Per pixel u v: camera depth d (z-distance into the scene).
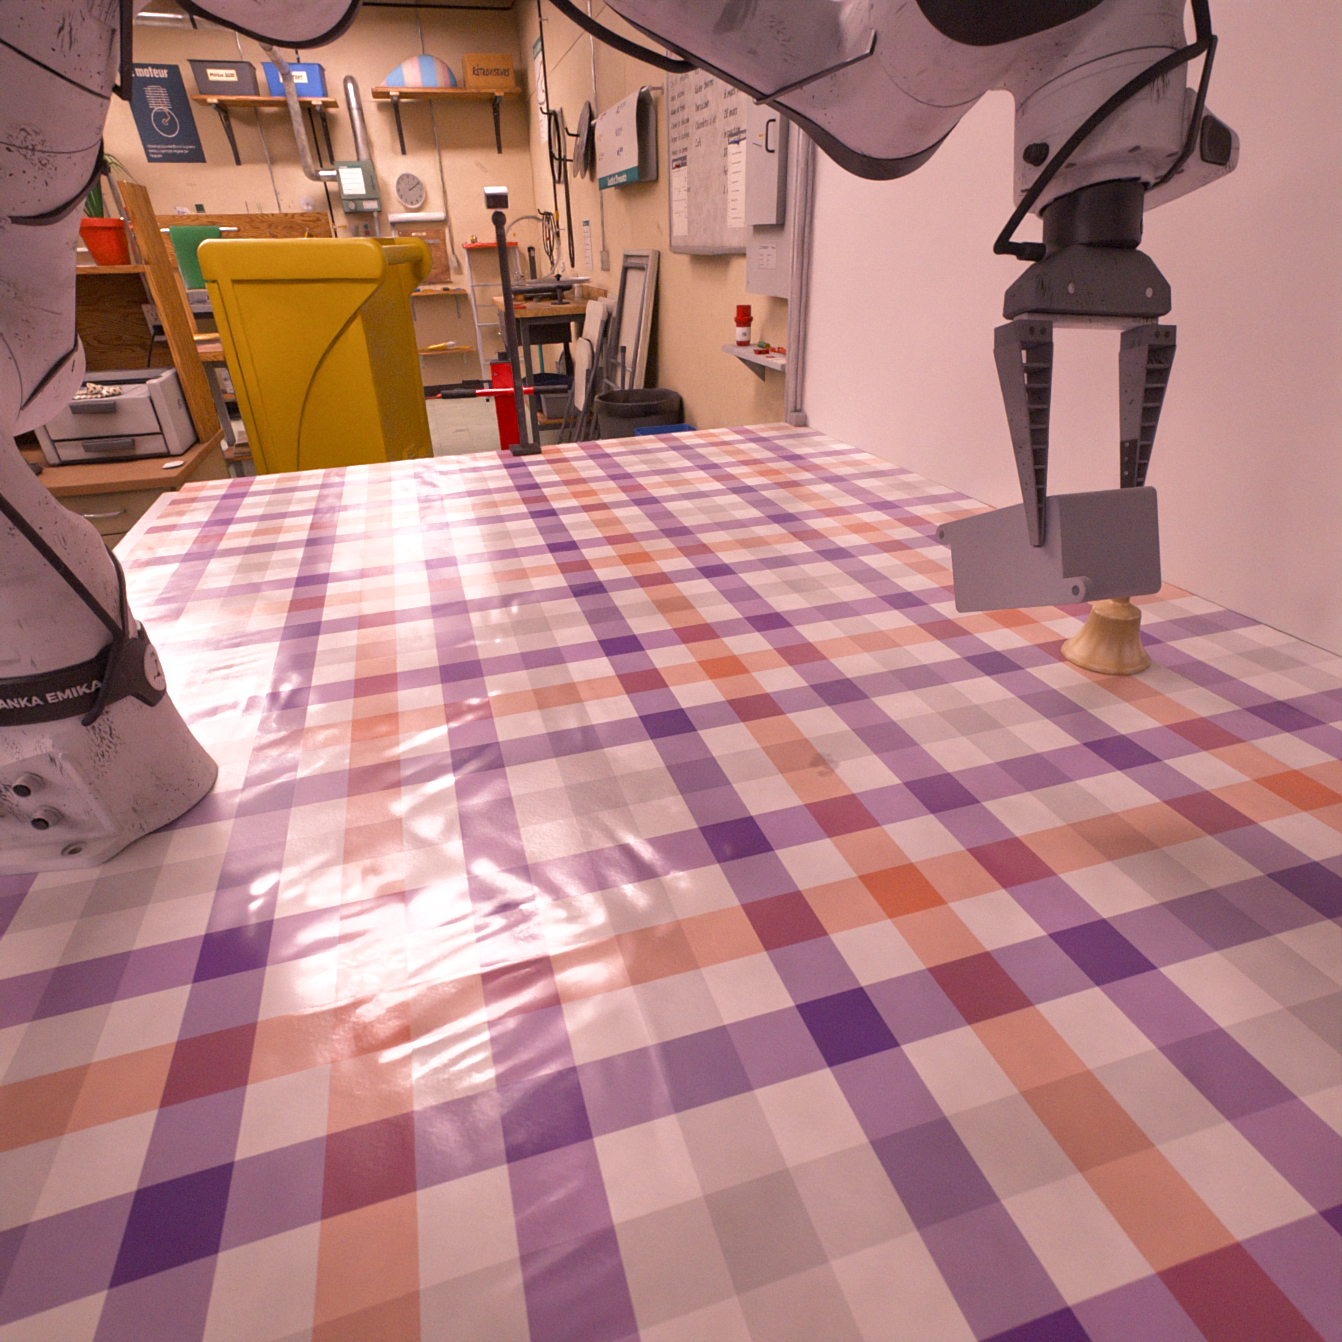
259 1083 0.437
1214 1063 0.430
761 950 0.507
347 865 0.589
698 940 0.516
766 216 2.406
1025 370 0.497
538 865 0.582
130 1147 0.409
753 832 0.606
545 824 0.623
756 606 0.965
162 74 6.158
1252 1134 0.397
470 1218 0.373
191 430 2.575
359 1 0.490
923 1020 0.458
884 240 1.417
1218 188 0.849
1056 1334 0.329
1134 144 0.452
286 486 1.528
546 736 0.731
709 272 3.278
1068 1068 0.430
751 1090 0.425
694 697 0.783
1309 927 0.509
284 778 0.688
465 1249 0.362
